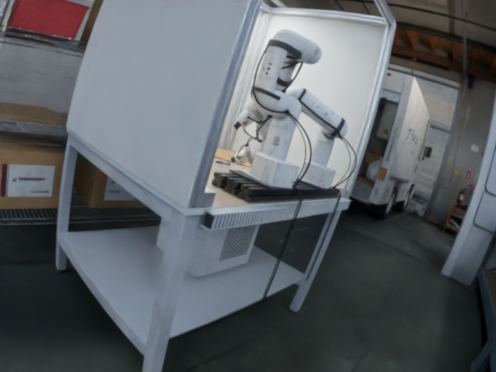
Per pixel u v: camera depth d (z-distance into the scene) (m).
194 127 0.649
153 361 0.783
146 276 1.176
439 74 6.732
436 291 2.381
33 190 1.282
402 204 6.508
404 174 5.161
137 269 1.203
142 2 0.829
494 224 2.557
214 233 1.281
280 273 1.565
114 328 1.095
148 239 1.502
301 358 1.239
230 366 1.093
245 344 1.262
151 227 1.653
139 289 1.073
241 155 1.251
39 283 1.145
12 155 1.137
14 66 3.190
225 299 1.193
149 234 1.561
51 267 1.301
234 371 1.069
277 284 1.438
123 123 0.834
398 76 3.936
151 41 0.772
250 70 1.843
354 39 1.463
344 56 1.506
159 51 0.744
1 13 0.769
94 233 1.360
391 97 4.058
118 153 0.845
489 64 5.634
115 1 0.963
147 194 0.775
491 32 4.024
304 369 1.163
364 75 1.441
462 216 6.186
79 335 0.968
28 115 1.125
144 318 0.922
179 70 0.688
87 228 1.844
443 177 6.776
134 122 0.797
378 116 6.358
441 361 1.288
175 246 0.705
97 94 0.964
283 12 1.692
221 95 0.619
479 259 2.651
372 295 2.067
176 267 0.719
